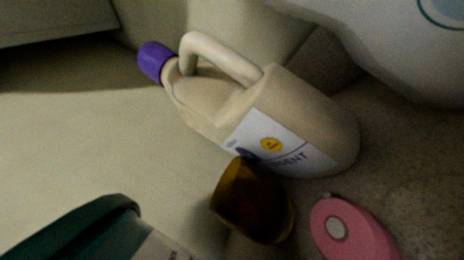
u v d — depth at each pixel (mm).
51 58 270
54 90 240
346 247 69
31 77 237
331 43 144
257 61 218
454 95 64
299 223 116
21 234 148
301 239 106
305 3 67
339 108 117
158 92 321
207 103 154
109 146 224
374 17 59
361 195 88
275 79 107
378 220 70
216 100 159
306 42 155
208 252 197
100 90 271
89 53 309
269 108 99
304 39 167
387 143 92
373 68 77
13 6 184
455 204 56
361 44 71
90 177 195
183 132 288
